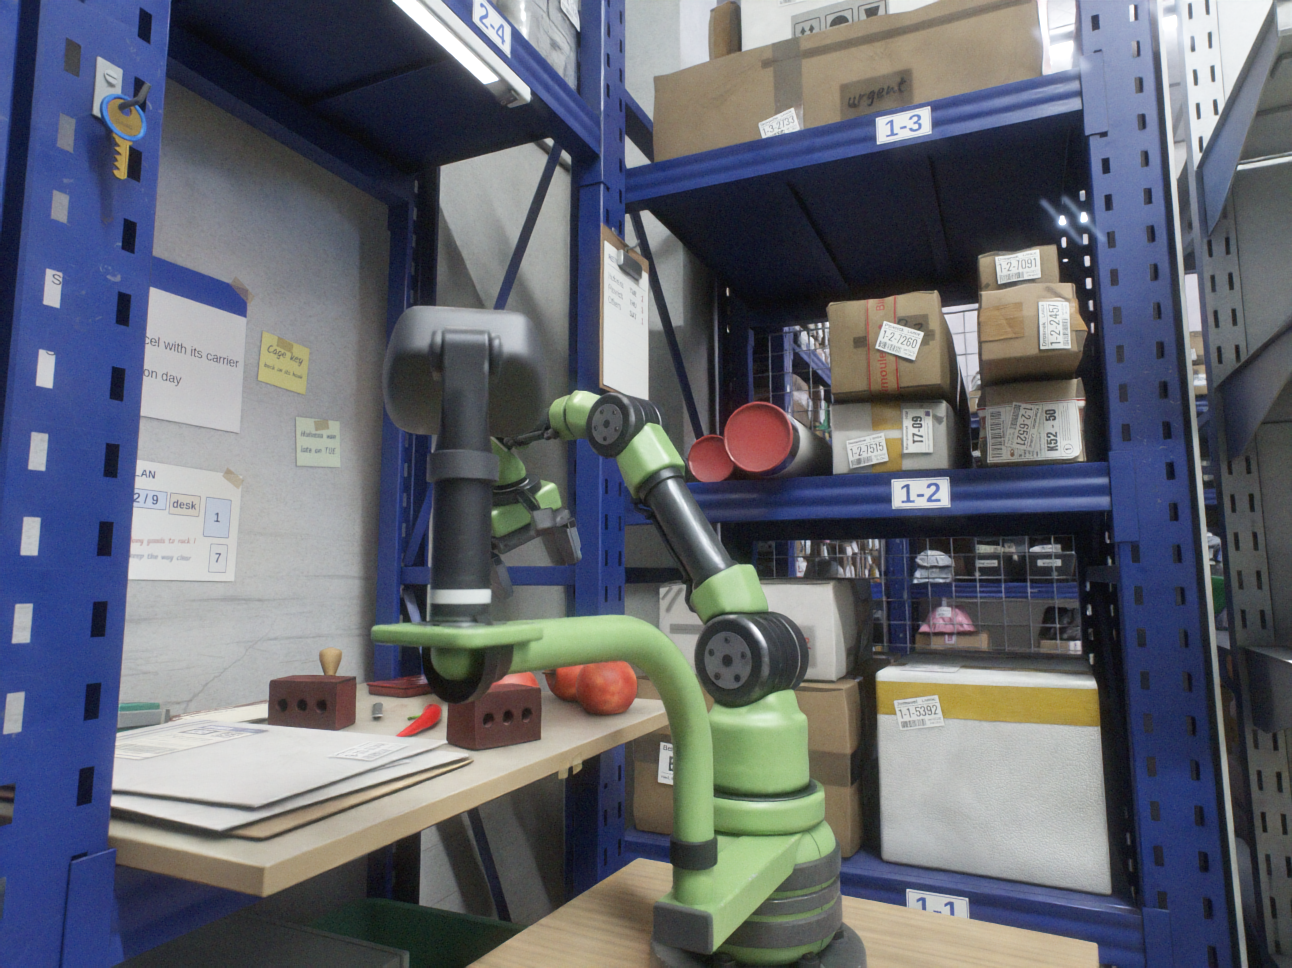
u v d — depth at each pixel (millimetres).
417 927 1152
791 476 1223
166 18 574
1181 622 969
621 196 1276
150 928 533
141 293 546
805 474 1256
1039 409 1053
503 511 947
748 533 1991
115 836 515
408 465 1379
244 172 1188
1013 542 3610
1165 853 951
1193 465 990
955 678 1114
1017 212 1524
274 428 1215
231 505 1139
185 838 507
